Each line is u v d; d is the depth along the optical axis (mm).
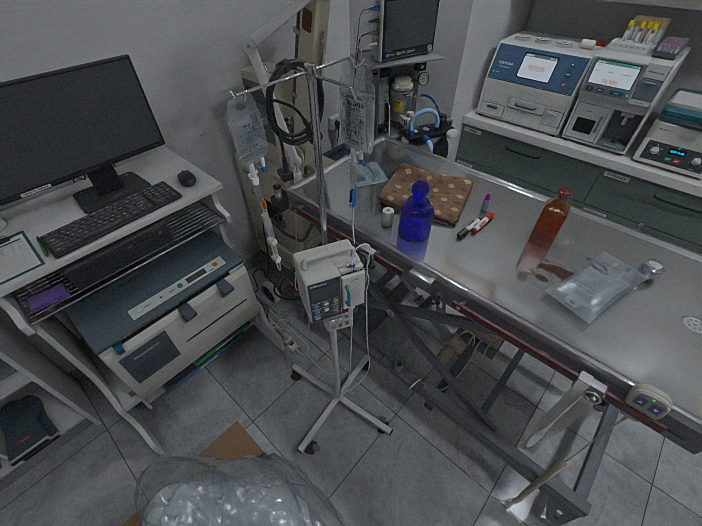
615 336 902
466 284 1034
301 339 2019
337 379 1550
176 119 1606
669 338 896
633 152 1730
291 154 1475
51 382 1468
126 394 1506
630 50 1515
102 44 1286
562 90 1719
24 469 1546
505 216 1259
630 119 1670
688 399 784
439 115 1720
